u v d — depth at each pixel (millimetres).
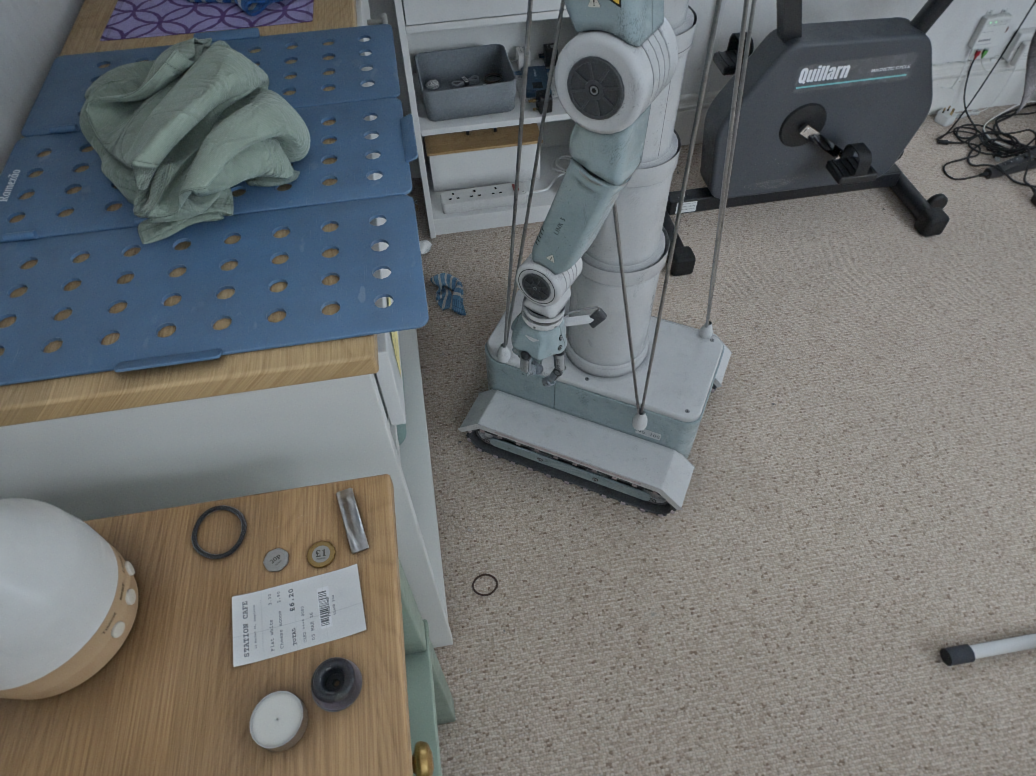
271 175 718
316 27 986
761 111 1730
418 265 674
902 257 1908
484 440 1539
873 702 1223
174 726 504
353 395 661
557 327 960
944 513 1439
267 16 1008
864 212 2028
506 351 1388
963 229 1972
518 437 1421
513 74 1723
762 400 1626
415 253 685
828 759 1170
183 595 564
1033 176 2109
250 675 525
